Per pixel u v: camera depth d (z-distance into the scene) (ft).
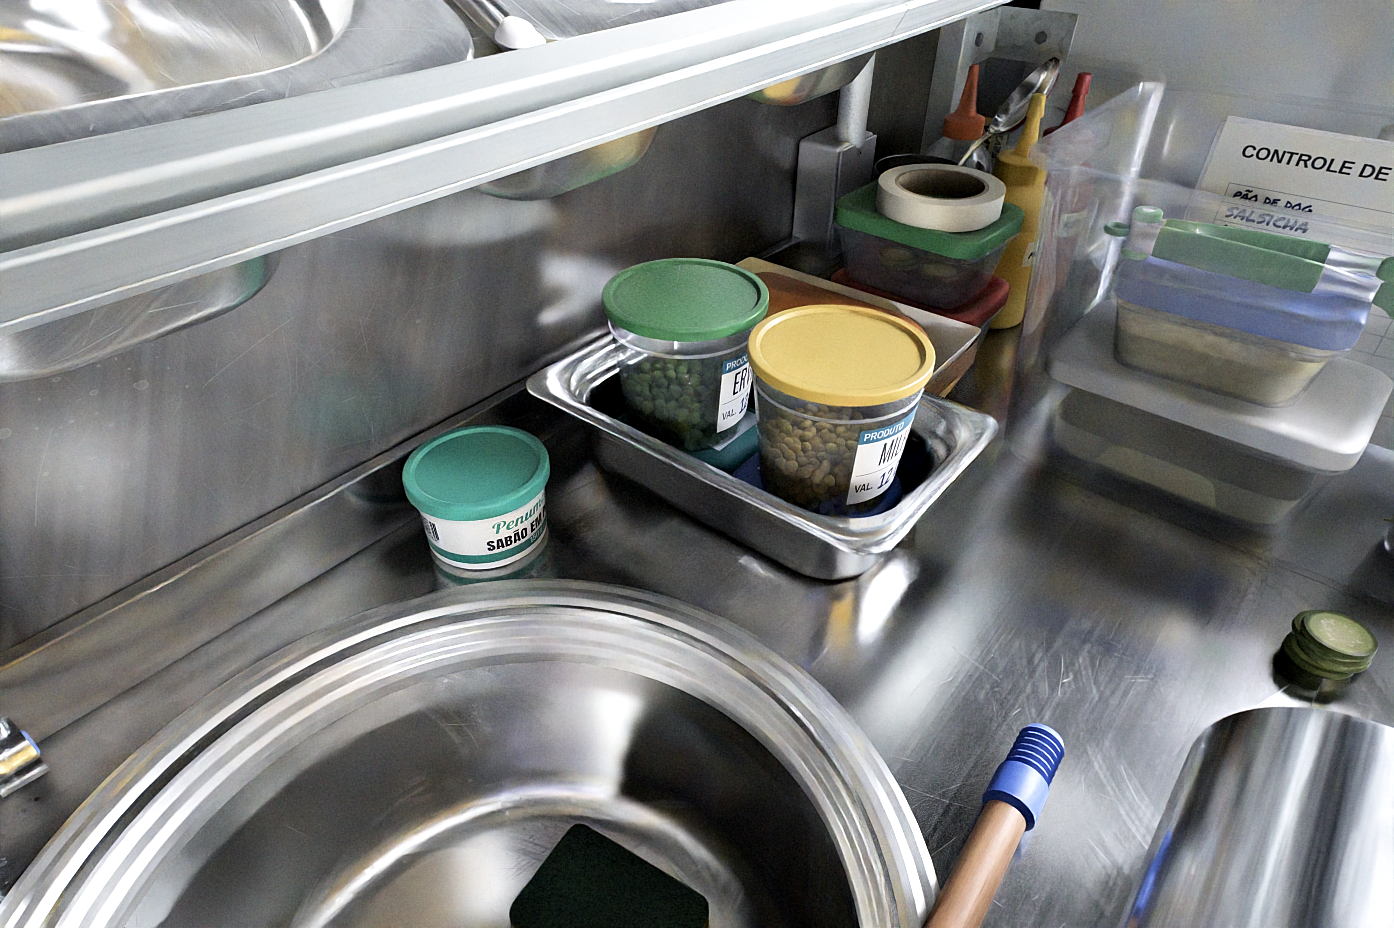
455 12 0.744
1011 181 2.281
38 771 1.201
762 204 2.449
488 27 0.733
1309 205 1.928
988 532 1.796
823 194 2.491
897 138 2.935
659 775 1.776
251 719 1.453
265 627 1.576
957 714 1.434
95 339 0.742
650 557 1.727
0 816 1.290
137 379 1.320
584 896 1.585
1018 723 1.421
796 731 1.441
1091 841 1.263
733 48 0.892
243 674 1.478
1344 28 2.631
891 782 1.323
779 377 1.500
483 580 1.673
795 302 2.095
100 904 1.243
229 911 1.499
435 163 0.644
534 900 1.580
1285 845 0.922
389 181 0.622
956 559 1.730
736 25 0.872
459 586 1.650
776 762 1.539
